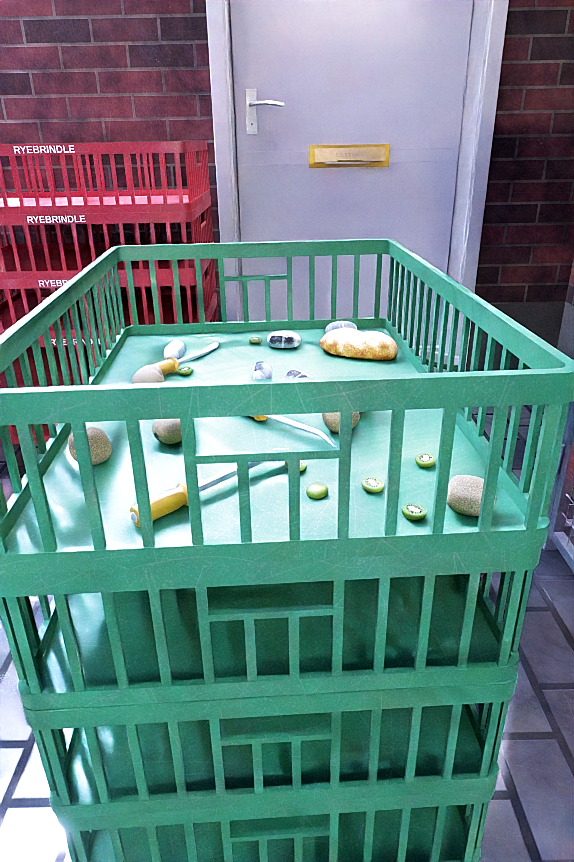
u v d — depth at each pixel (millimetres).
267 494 673
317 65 2219
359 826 871
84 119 2130
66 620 591
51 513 645
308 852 840
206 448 776
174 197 2104
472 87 2175
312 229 2465
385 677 647
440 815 757
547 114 2132
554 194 2245
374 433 807
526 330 617
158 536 605
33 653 613
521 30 2025
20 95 2097
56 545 556
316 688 648
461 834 859
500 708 677
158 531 612
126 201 1993
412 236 2479
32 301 2276
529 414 2180
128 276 1186
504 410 518
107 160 2187
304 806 732
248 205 2424
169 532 611
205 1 1985
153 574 572
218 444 786
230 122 2136
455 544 575
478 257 2327
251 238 2478
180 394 494
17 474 644
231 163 2193
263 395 499
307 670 675
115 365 1070
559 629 1231
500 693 665
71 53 2045
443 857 832
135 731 659
